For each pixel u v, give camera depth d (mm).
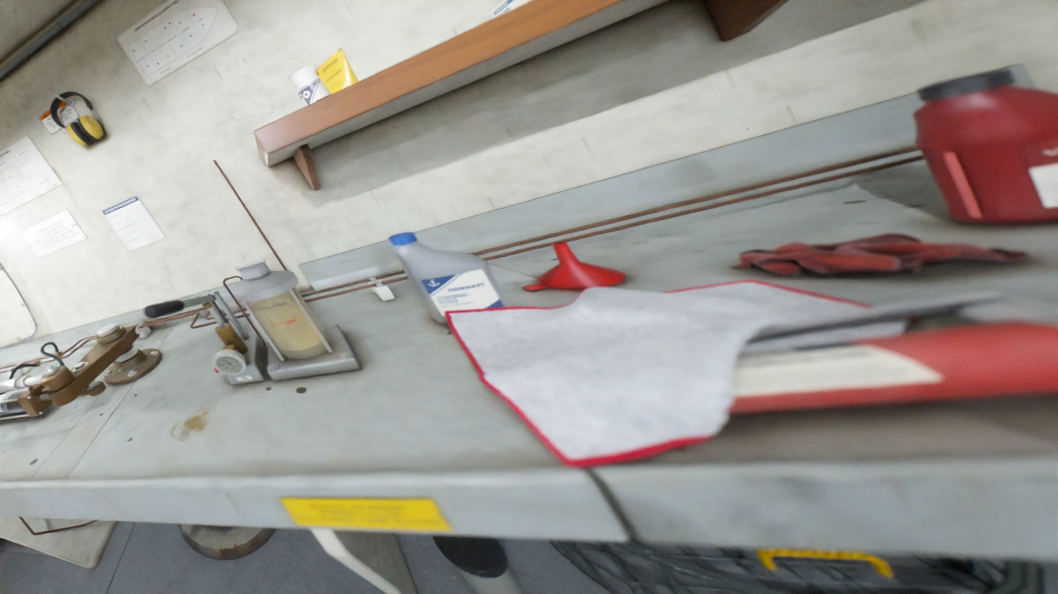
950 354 222
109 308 1206
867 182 490
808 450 230
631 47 616
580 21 446
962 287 297
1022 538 186
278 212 911
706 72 597
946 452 205
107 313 1217
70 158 1067
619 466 251
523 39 433
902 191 444
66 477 514
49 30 930
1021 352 210
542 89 671
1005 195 330
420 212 805
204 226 993
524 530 276
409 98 573
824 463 212
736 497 222
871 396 230
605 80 640
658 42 604
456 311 510
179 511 408
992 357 214
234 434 466
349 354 511
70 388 629
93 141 1023
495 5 656
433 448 335
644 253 523
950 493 189
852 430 231
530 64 666
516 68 674
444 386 409
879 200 443
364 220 849
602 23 554
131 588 762
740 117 601
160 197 1009
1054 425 200
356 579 623
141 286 1132
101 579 810
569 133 679
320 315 750
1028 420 206
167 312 449
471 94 708
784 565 457
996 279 293
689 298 361
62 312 1287
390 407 408
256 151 881
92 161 1045
